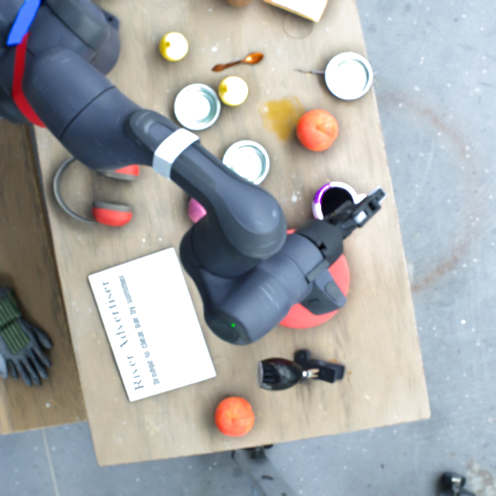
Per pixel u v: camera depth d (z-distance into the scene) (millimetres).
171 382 1864
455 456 2536
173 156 1086
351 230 1284
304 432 1842
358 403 1825
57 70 1126
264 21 1814
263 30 1815
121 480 2666
